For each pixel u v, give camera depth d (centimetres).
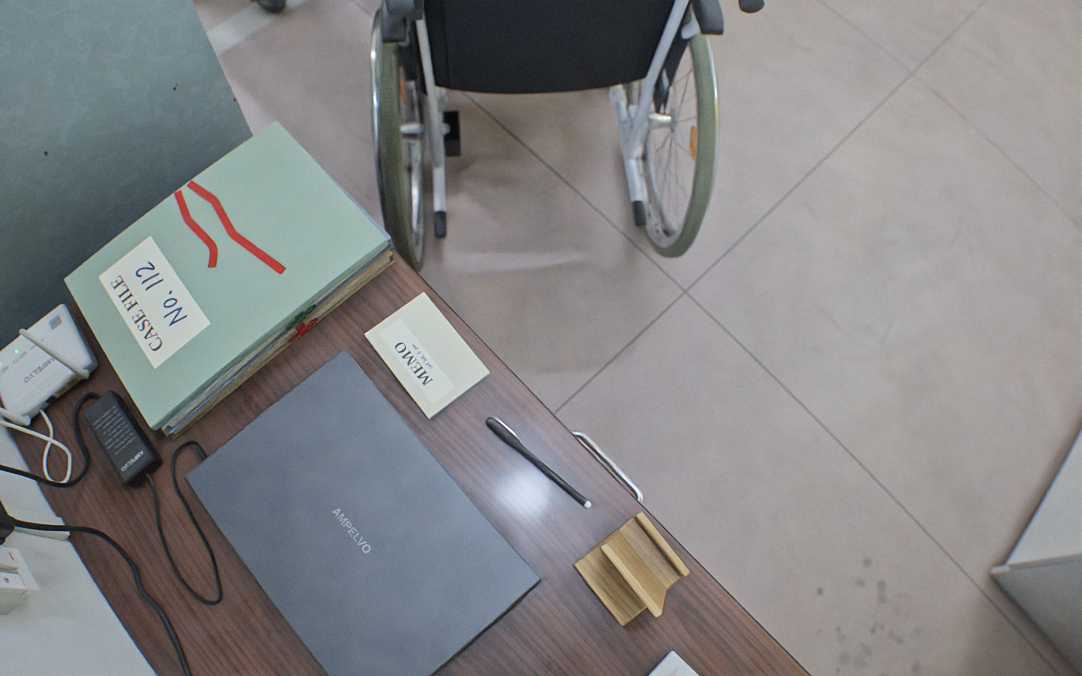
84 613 60.7
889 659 137.3
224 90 85.9
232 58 188.0
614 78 127.7
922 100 195.9
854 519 148.6
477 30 109.4
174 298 74.1
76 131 72.0
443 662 64.9
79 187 78.2
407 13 78.4
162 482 71.9
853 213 178.2
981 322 168.6
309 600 66.3
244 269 75.6
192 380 70.5
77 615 59.1
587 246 169.9
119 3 64.4
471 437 75.8
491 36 110.8
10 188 69.6
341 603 66.4
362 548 68.5
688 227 133.2
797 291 168.6
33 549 60.1
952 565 145.2
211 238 77.1
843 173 182.9
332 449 72.0
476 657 67.5
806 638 138.8
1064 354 166.7
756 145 184.2
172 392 69.9
